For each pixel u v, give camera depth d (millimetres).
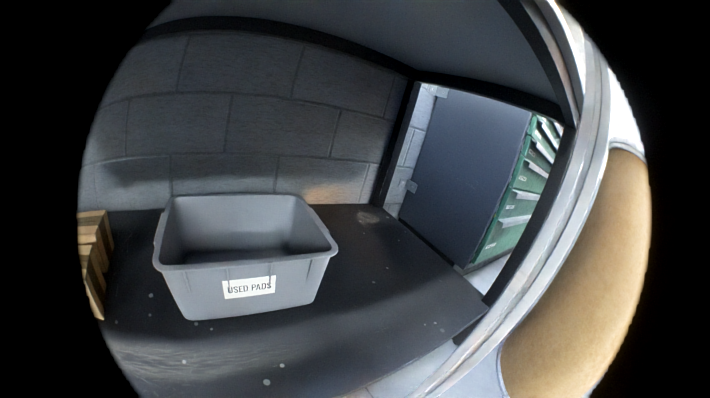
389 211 1273
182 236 465
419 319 548
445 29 355
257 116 688
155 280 377
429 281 702
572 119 349
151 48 318
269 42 568
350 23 470
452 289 691
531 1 110
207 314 359
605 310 301
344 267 660
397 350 449
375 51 709
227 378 283
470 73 602
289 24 518
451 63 581
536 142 708
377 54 719
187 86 496
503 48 319
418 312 570
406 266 744
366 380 368
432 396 315
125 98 347
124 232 429
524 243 555
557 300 516
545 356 455
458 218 977
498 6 183
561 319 458
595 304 345
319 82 737
